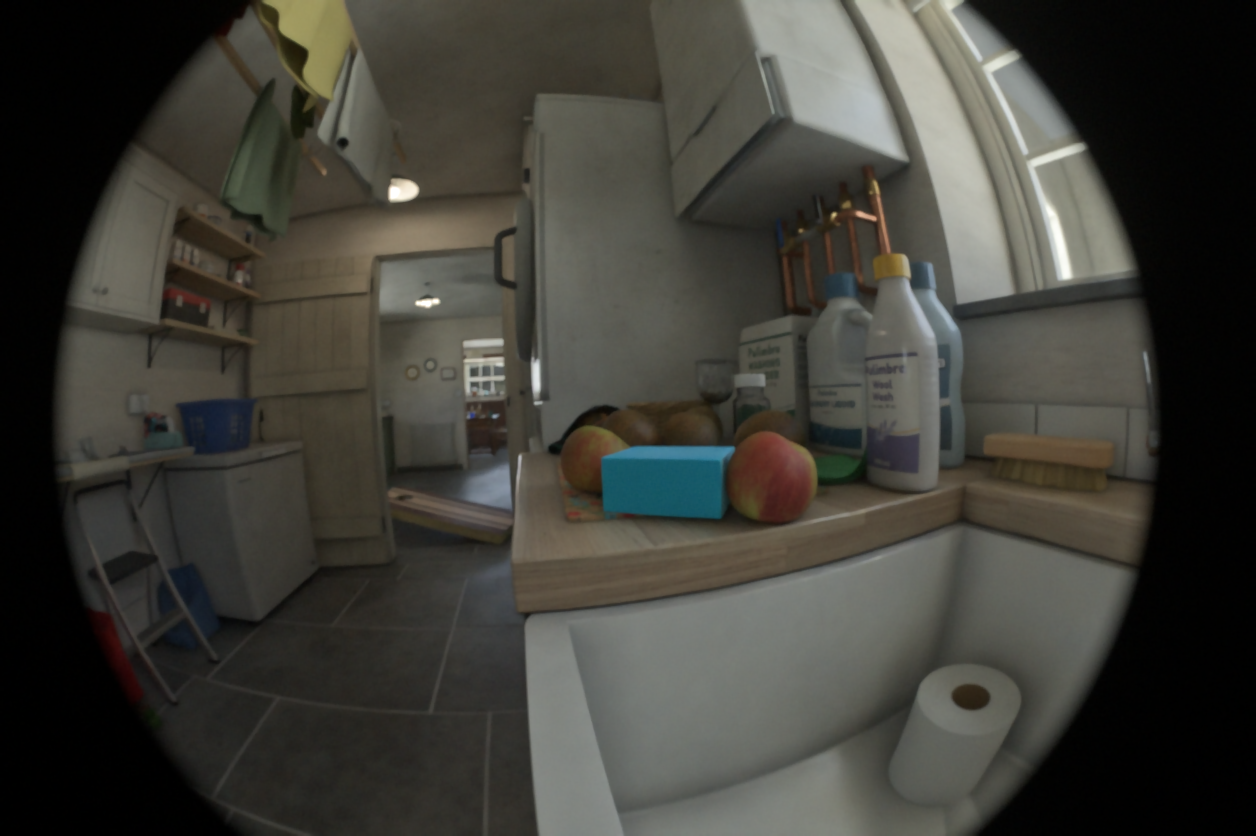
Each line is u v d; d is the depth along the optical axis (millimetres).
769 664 287
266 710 927
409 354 6220
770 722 292
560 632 242
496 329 6462
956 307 463
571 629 256
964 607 313
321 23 514
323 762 787
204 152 1172
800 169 582
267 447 1786
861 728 318
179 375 1531
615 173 847
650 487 341
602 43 1230
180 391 1545
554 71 1393
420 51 1127
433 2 878
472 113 1627
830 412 608
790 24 442
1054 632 192
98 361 865
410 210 2418
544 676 195
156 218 971
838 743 312
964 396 482
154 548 1014
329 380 2289
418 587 2161
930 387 326
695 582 285
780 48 439
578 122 825
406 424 6262
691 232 885
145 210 875
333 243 2326
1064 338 300
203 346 1749
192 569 1324
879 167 528
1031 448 291
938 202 467
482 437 9757
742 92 495
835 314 591
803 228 735
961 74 458
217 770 546
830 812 229
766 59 451
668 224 875
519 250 898
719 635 277
